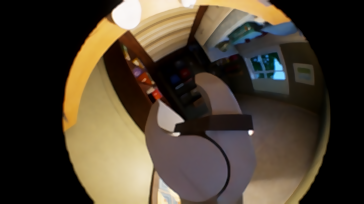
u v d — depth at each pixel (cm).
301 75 35.7
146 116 58.7
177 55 180.8
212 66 247.5
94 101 19.4
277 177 39.3
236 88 265.8
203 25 71.2
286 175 30.8
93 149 11.4
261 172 60.8
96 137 16.1
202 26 74.5
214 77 6.7
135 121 57.0
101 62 23.5
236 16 29.4
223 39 82.2
